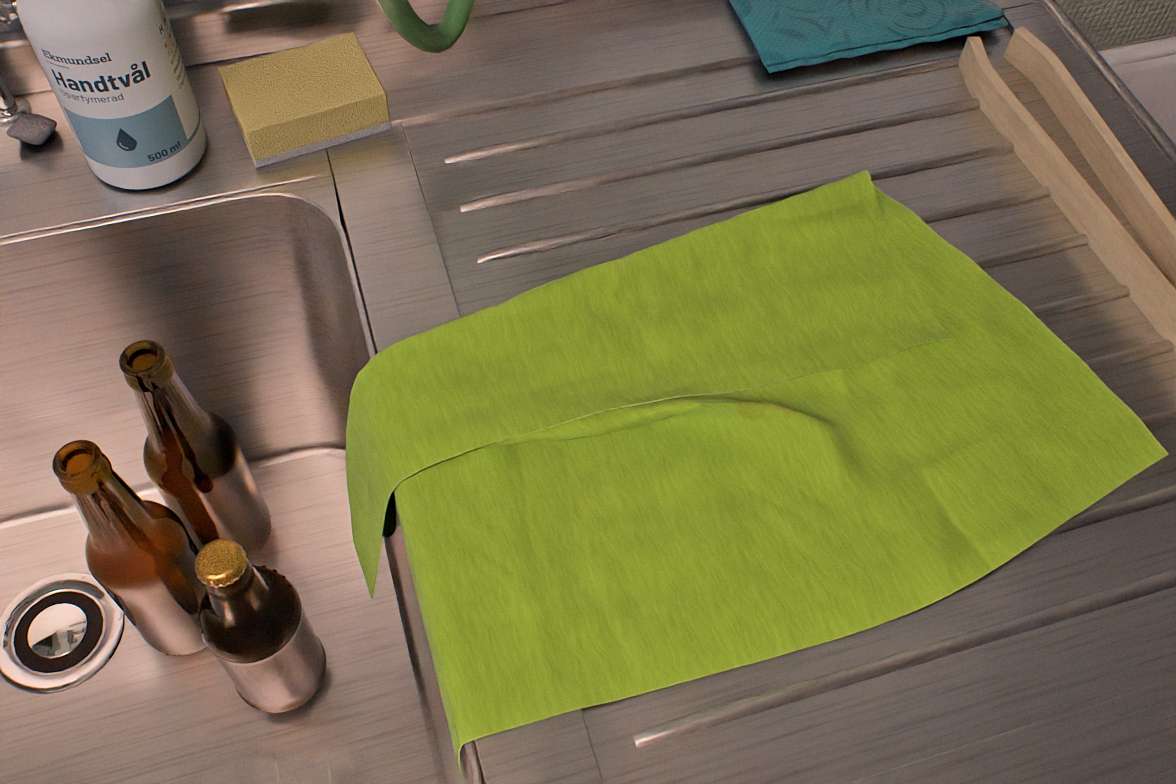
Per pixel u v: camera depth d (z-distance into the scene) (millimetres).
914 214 678
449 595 530
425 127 714
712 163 704
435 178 690
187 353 761
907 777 491
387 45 749
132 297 707
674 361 614
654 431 590
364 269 642
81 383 753
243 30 720
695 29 768
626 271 641
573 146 709
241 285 727
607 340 617
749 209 683
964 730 509
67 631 794
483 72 737
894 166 702
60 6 568
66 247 661
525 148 706
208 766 748
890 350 618
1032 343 628
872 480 576
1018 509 569
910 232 672
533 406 584
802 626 531
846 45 749
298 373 810
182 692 775
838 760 500
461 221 671
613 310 630
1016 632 534
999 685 521
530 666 513
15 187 669
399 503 563
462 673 509
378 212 666
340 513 855
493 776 486
